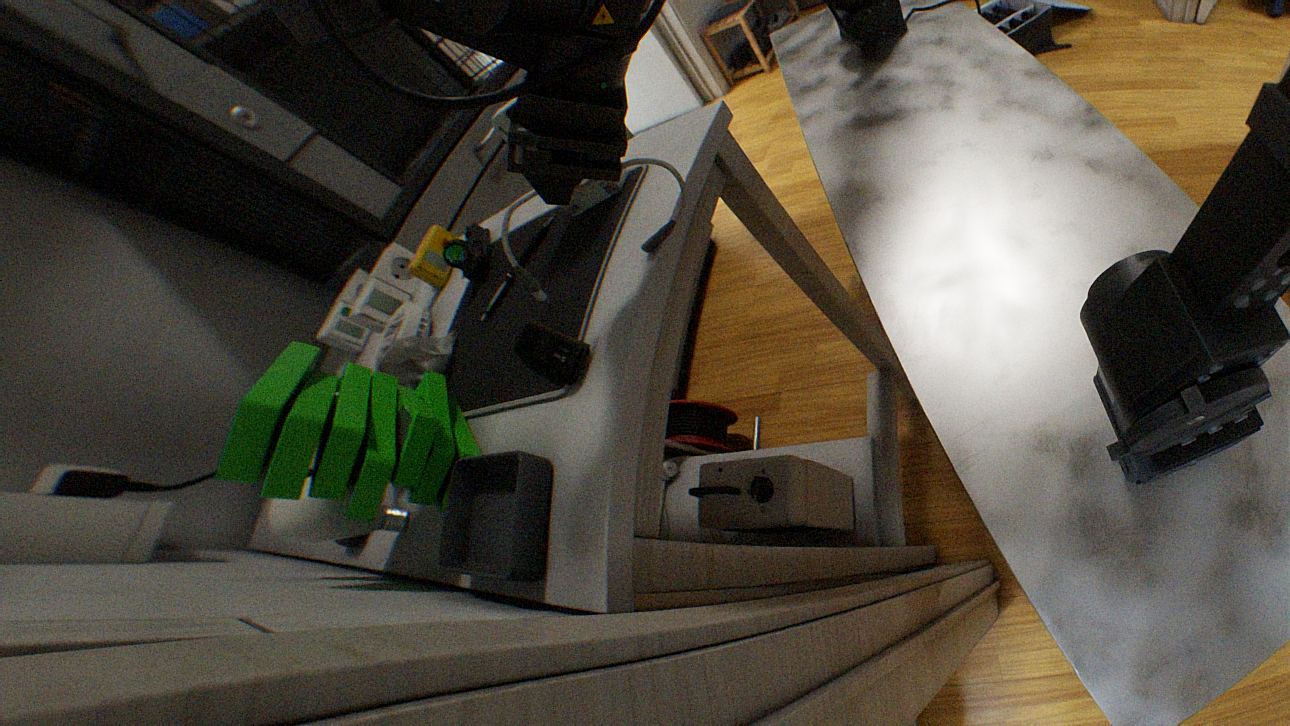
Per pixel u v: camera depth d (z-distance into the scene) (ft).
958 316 1.295
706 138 1.054
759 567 1.151
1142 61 5.573
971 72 1.781
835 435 3.552
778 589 1.713
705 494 1.788
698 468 2.641
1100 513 1.086
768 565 1.201
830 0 1.644
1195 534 1.062
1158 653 0.952
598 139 0.513
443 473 0.533
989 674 2.864
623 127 0.581
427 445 0.485
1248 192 0.413
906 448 3.519
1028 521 1.079
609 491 0.648
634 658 0.346
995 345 1.260
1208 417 0.680
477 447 0.644
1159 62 5.574
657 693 0.345
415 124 1.192
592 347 0.771
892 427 2.846
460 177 1.226
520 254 0.862
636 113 5.190
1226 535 1.059
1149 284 0.573
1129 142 1.581
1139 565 1.036
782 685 0.601
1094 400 1.198
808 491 2.058
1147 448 0.736
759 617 0.629
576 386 0.732
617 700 0.286
